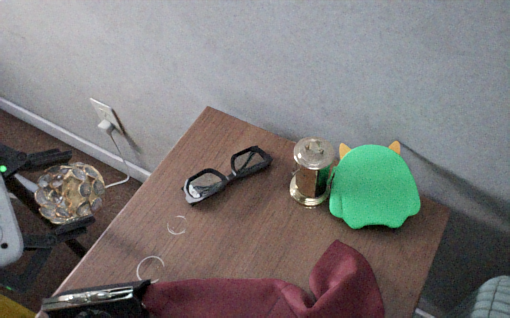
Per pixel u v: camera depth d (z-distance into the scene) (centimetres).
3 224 38.6
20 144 145.8
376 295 55.2
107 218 128.6
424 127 57.1
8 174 40.8
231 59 67.2
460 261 77.2
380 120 60.3
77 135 136.1
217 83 74.2
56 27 88.9
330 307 50.7
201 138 70.8
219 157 68.5
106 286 53.2
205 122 72.6
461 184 61.8
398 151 61.3
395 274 56.8
